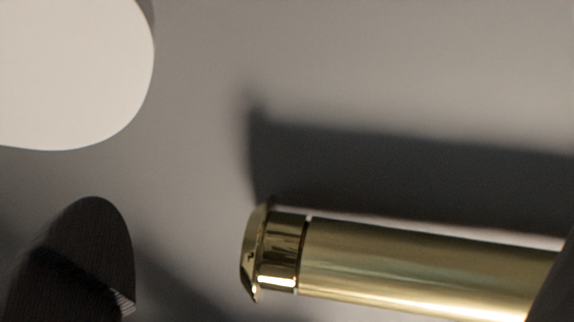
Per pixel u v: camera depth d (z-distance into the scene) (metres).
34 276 0.083
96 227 0.088
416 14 0.134
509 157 0.147
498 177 0.150
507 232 0.158
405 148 0.151
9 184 0.181
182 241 0.180
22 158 0.175
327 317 0.185
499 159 0.148
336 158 0.156
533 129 0.142
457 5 0.131
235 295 0.187
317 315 0.185
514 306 0.147
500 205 0.154
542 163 0.146
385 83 0.143
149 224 0.179
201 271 0.185
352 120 0.150
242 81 0.150
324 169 0.158
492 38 0.133
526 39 0.132
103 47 0.128
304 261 0.154
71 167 0.174
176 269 0.186
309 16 0.138
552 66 0.134
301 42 0.142
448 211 0.158
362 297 0.154
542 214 0.153
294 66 0.145
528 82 0.137
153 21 0.128
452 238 0.152
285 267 0.155
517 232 0.157
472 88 0.140
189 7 0.142
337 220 0.157
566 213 0.152
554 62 0.133
